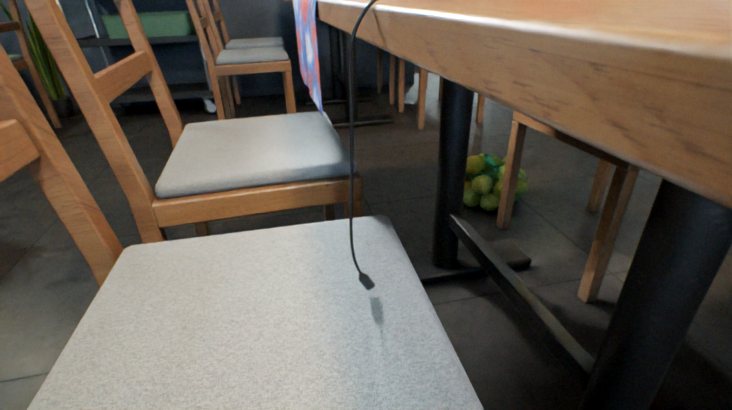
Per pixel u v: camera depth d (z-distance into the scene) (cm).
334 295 42.8
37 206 165.6
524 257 119.0
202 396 32.6
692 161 8.0
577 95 10.8
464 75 17.0
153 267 48.3
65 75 57.5
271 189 73.4
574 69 10.8
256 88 326.9
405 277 45.1
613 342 52.4
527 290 78.4
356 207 79.3
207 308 41.7
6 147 39.7
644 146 9.0
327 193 76.3
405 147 212.7
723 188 7.5
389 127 244.1
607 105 9.9
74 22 281.7
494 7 19.5
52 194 46.7
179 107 304.3
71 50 56.4
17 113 42.1
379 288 43.5
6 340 100.9
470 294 109.9
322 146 83.9
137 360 36.1
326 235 53.3
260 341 37.5
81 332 39.3
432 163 192.2
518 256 119.5
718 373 85.9
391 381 33.2
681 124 8.2
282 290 43.8
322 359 35.4
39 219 155.7
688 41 7.9
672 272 43.6
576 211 147.6
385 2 32.0
